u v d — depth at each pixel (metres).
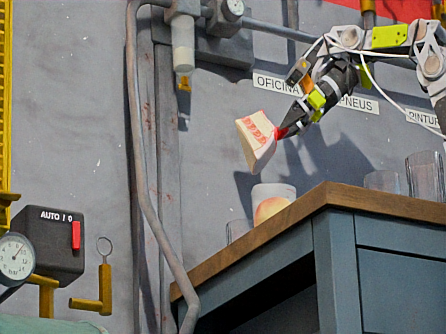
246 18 2.733
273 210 2.297
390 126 2.966
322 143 2.850
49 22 2.586
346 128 2.898
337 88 2.640
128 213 2.549
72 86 2.569
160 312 2.492
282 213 2.165
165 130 2.616
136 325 2.472
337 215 2.068
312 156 2.825
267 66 2.835
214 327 2.506
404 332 2.069
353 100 2.931
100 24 2.646
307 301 2.200
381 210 2.104
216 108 2.732
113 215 2.530
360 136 2.911
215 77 2.755
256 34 2.846
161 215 2.555
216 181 2.677
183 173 2.642
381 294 2.068
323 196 2.062
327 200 2.053
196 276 2.408
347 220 2.075
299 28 2.914
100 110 2.586
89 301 1.987
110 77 2.621
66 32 2.599
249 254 2.255
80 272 1.959
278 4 2.904
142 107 2.604
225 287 2.324
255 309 2.551
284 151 2.790
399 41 2.578
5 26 1.773
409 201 2.140
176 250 2.546
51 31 2.582
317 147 2.839
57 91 2.549
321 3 2.970
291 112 2.592
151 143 2.590
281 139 2.621
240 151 2.731
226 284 2.322
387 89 2.995
